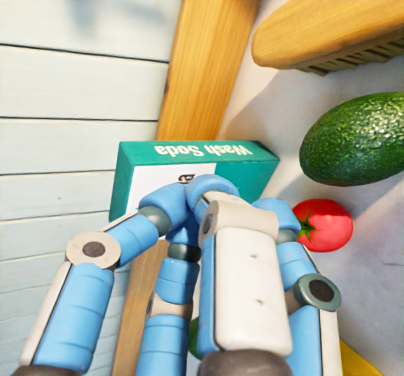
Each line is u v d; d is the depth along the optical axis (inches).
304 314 5.58
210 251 4.05
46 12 12.76
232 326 3.16
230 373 2.88
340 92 12.04
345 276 12.70
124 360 34.50
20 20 12.61
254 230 4.21
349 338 12.84
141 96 16.60
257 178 15.33
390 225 10.95
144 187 12.97
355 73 11.46
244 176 14.85
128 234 5.68
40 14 12.73
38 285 22.81
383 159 8.48
